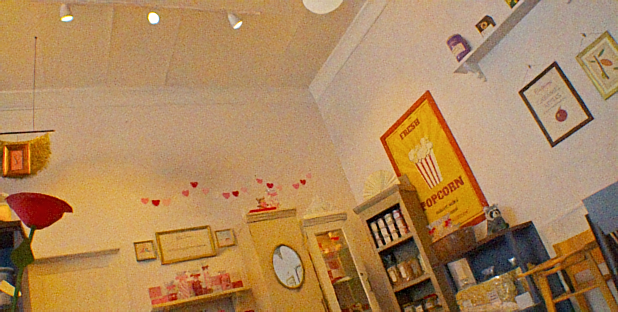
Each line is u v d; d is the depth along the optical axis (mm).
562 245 2495
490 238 2681
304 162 4696
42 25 3104
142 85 4182
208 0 3498
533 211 2839
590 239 2327
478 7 3113
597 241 665
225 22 3802
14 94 3596
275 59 4512
